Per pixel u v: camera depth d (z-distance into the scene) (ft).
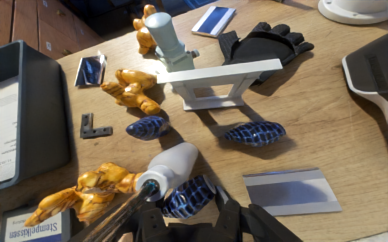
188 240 0.187
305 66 0.539
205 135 0.512
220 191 0.380
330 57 0.535
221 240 0.167
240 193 0.432
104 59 0.719
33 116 0.505
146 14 0.548
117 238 0.237
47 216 0.359
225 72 0.266
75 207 0.393
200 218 0.427
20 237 0.444
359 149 0.420
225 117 0.522
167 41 0.362
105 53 0.752
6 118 0.670
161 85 0.620
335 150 0.430
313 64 0.537
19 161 0.400
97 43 2.636
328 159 0.425
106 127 0.576
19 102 0.483
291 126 0.474
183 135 0.525
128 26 4.165
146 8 0.529
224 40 0.584
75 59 0.776
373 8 0.515
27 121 0.479
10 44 0.621
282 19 0.635
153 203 0.290
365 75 0.414
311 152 0.438
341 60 0.524
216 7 0.701
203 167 0.475
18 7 1.357
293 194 0.392
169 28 0.331
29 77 0.566
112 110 0.618
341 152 0.425
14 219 0.467
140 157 0.524
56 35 1.661
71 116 0.644
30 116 0.496
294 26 0.611
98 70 0.686
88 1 6.075
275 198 0.396
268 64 0.257
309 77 0.522
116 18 4.398
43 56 0.690
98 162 0.544
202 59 0.632
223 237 0.172
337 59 0.528
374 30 0.543
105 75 0.697
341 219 0.374
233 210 0.271
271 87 0.533
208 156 0.485
